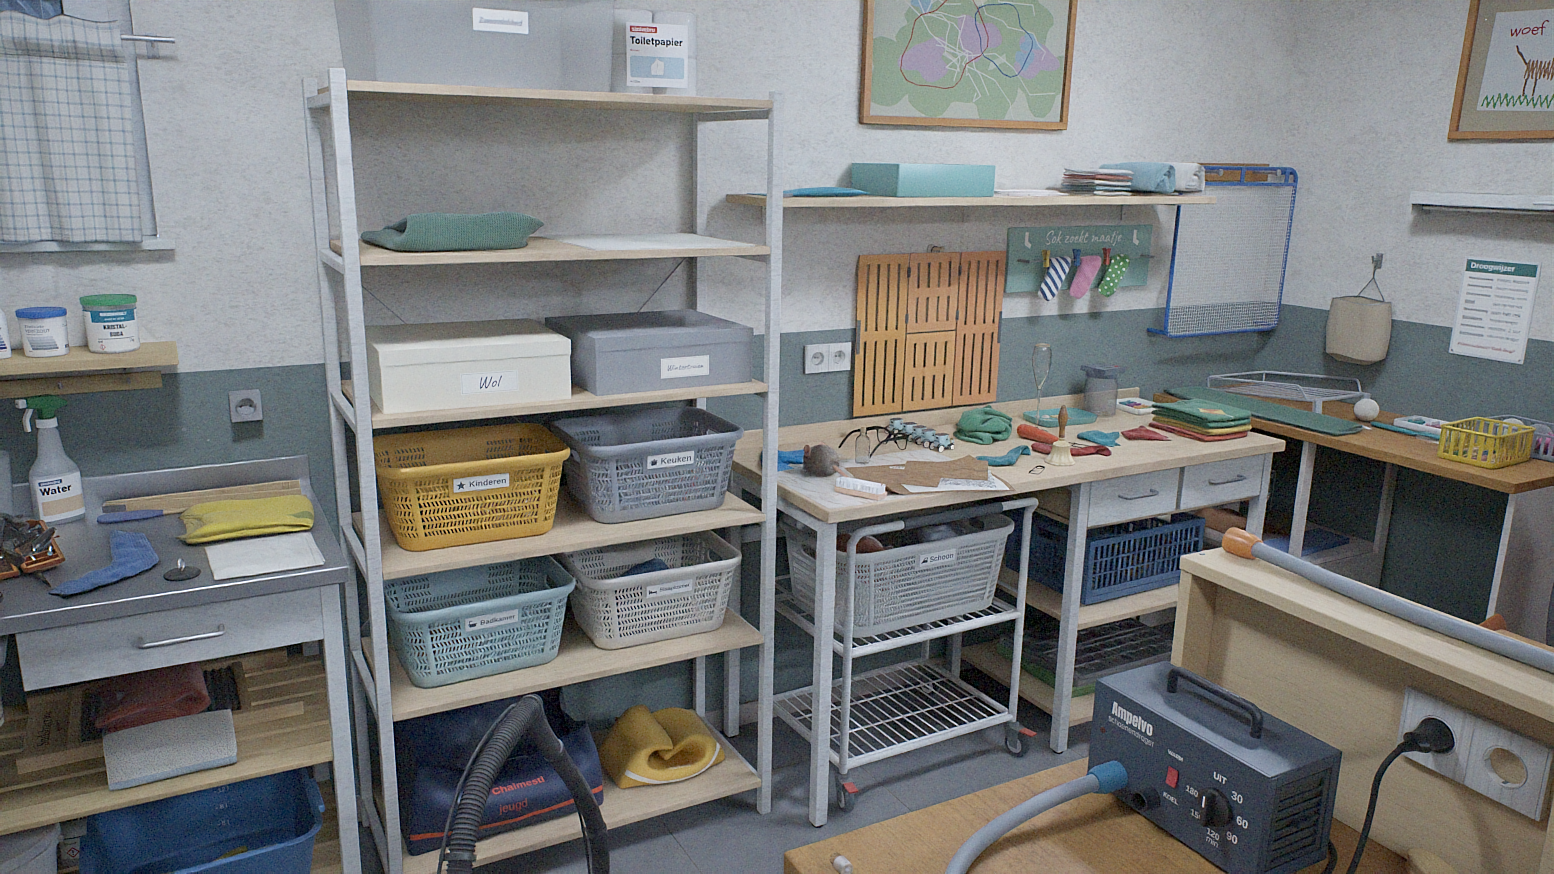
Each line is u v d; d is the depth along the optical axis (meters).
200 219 2.377
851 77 3.040
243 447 2.518
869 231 3.178
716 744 2.922
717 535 2.899
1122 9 3.433
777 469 2.922
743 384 2.609
